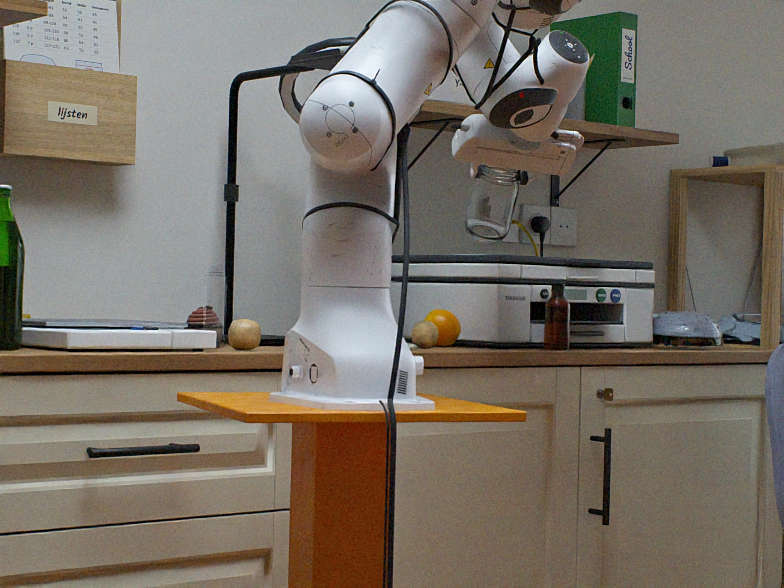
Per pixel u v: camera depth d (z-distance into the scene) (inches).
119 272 106.33
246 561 89.89
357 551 73.82
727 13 148.65
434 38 73.38
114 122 103.05
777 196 134.65
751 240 151.59
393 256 116.22
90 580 83.33
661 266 142.99
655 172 142.26
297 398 71.92
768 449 121.36
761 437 121.19
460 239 126.74
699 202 146.39
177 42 109.06
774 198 134.47
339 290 73.44
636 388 111.25
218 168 111.42
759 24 151.87
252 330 92.17
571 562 107.12
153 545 85.53
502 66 91.37
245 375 89.31
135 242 107.10
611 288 114.96
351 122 70.57
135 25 106.87
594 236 137.10
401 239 122.65
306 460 74.35
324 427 73.20
